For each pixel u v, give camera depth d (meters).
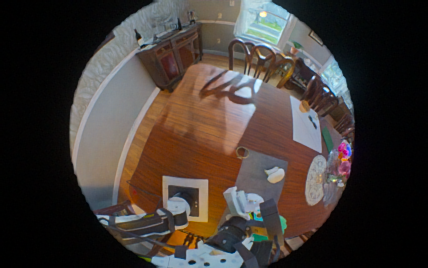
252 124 0.459
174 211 0.193
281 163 0.392
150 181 0.366
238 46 1.544
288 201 0.323
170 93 1.489
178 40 0.864
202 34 1.444
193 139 0.435
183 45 0.998
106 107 0.643
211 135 0.441
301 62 0.946
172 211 0.192
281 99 0.521
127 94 0.900
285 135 0.440
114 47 0.372
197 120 0.465
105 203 0.590
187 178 0.379
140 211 0.864
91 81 0.325
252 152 0.413
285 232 0.248
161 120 0.467
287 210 0.304
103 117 0.634
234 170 0.391
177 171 0.388
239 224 0.125
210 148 0.422
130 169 1.072
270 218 0.095
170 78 1.269
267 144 0.426
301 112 0.492
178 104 0.497
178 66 1.201
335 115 1.207
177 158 0.406
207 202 0.337
